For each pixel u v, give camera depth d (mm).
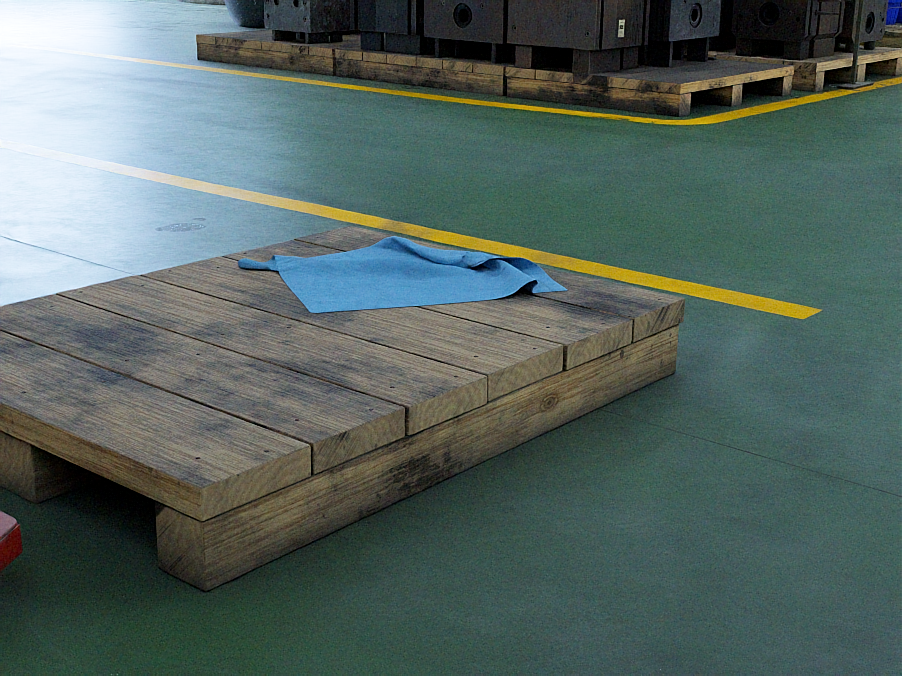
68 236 3291
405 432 1794
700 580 1609
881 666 1430
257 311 2201
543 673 1405
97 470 1652
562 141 4842
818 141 4914
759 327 2627
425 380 1881
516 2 5892
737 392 2259
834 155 4618
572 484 1878
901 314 2730
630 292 2345
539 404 2031
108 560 1638
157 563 1632
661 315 2262
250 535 1598
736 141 4892
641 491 1859
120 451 1616
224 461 1590
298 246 2644
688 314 2708
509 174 4192
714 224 3529
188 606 1531
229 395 1810
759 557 1670
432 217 3565
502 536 1716
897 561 1666
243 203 3705
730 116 5527
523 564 1642
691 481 1895
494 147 4692
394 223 3485
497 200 3796
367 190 3910
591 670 1412
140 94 5945
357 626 1492
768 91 6234
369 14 6550
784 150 4708
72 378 1869
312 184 3987
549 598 1560
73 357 1968
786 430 2092
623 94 5647
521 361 1971
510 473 1913
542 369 2018
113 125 5051
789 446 2028
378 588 1578
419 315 2192
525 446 2012
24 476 1790
